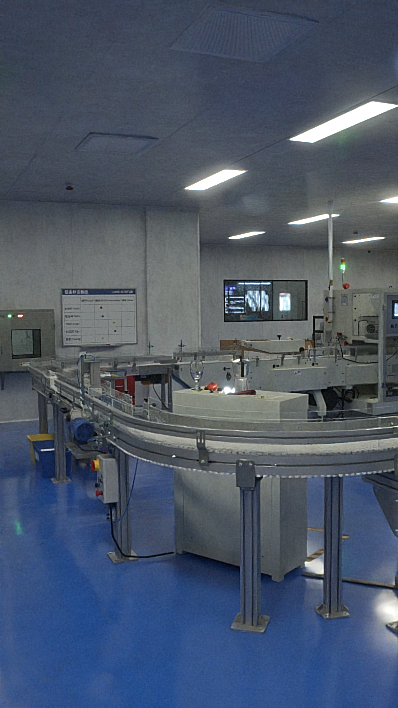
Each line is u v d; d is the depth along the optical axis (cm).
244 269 1529.4
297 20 325.2
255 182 763.4
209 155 625.1
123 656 277.9
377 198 881.9
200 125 521.1
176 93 441.6
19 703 243.2
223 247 1505.0
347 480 560.7
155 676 262.1
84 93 437.8
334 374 843.3
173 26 334.2
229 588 346.4
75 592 343.1
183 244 956.6
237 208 962.2
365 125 523.9
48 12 314.5
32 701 244.6
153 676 262.1
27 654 279.5
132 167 673.3
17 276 873.4
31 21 324.0
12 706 241.2
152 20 326.5
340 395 895.9
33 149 588.8
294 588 344.9
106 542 418.2
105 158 630.6
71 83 417.5
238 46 357.2
